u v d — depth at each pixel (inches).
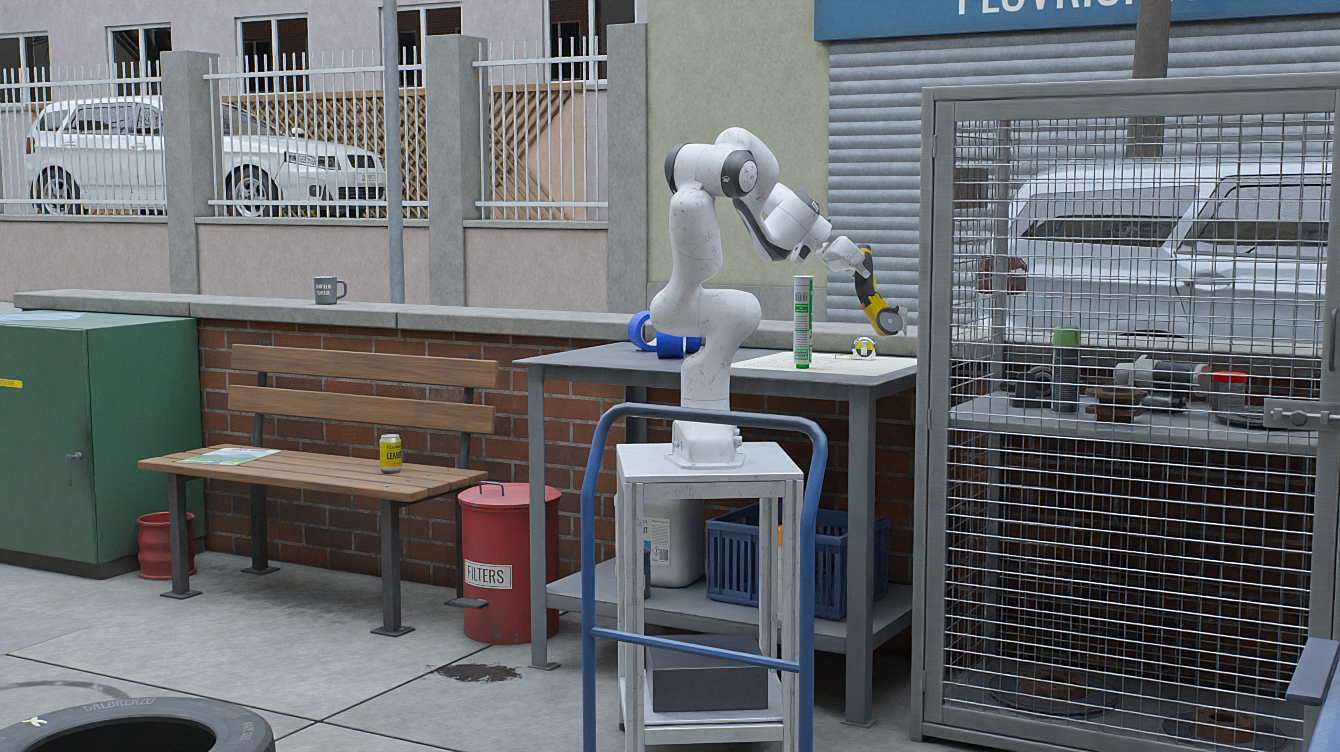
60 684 163.55
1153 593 157.62
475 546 177.20
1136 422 139.82
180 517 197.45
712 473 131.71
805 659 107.89
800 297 154.89
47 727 129.31
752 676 136.95
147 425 212.06
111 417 206.61
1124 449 156.40
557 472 191.99
